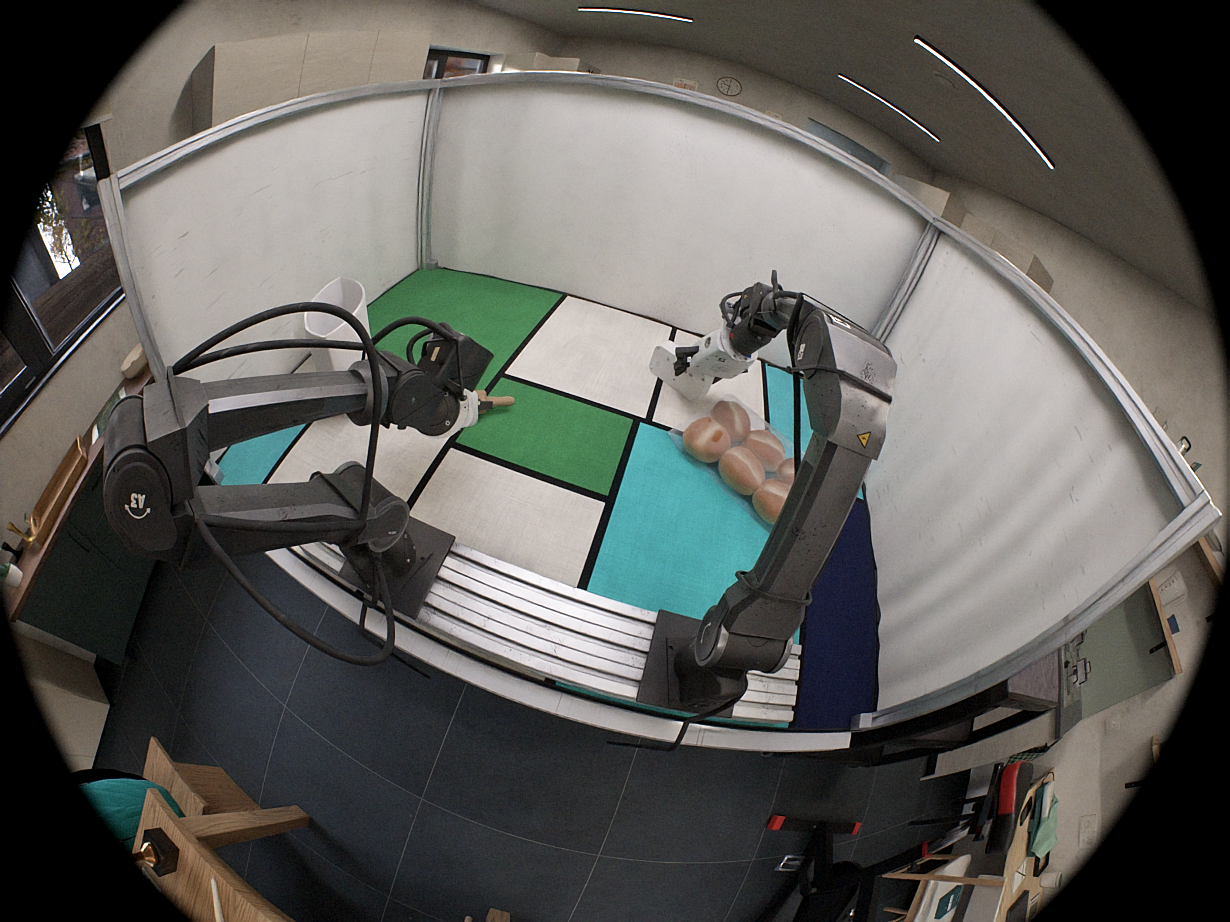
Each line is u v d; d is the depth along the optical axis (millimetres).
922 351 637
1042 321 248
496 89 594
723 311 638
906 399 686
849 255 722
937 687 335
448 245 976
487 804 824
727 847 786
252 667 810
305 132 331
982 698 336
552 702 421
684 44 2238
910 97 1027
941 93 650
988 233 1477
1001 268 317
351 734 838
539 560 542
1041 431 265
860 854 633
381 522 330
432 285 956
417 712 984
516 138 705
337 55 580
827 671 492
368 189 628
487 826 761
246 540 183
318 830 471
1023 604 233
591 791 931
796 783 978
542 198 828
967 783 701
